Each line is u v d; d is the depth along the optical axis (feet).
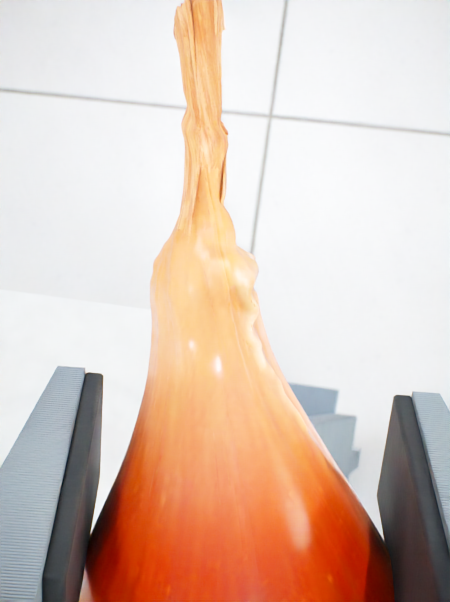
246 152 3.793
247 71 3.818
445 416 0.397
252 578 0.349
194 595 0.349
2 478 0.347
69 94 3.928
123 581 0.360
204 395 0.357
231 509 0.351
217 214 0.354
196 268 0.349
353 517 0.377
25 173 3.927
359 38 3.759
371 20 3.758
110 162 3.875
